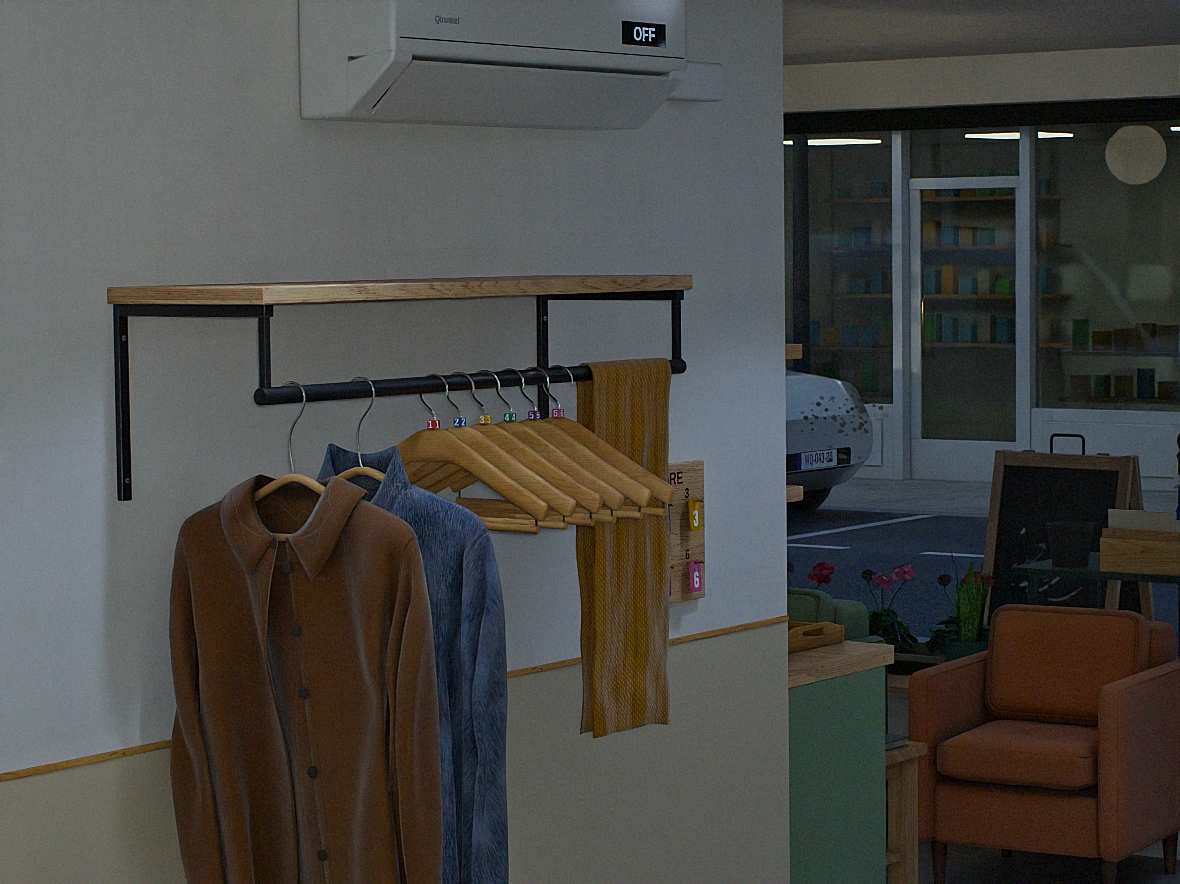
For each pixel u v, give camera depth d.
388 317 4.878
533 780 5.233
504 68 4.794
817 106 9.022
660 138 5.489
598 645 4.854
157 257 4.443
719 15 5.634
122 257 4.385
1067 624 8.196
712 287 5.643
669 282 4.983
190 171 4.495
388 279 4.869
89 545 4.348
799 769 6.040
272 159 4.641
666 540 5.000
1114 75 8.437
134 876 4.442
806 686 6.052
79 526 4.331
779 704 5.876
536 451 4.639
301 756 4.287
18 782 4.248
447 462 4.508
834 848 6.160
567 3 4.913
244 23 4.580
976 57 8.693
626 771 5.461
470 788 4.313
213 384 4.549
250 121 4.598
